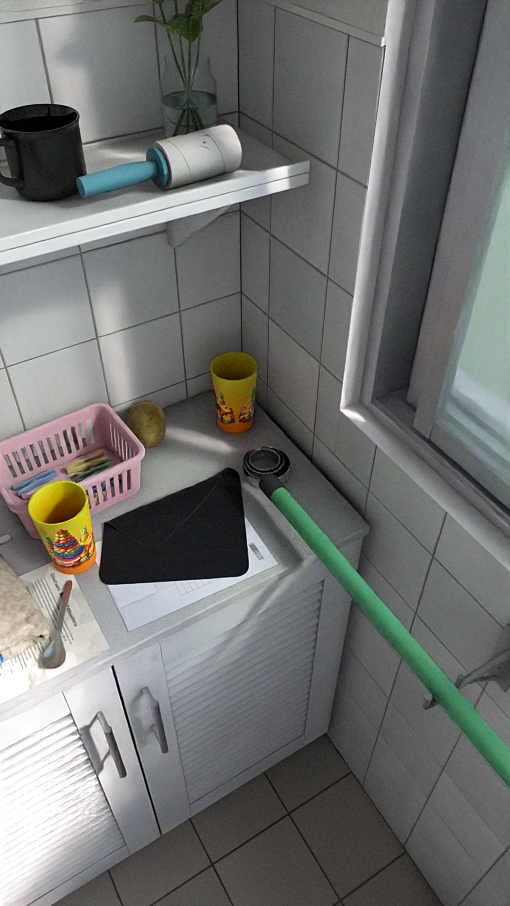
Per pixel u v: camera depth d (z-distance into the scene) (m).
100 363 1.146
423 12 0.695
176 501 1.105
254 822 1.566
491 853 1.170
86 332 1.094
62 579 1.007
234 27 0.922
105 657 0.919
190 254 1.107
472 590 0.933
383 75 0.734
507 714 0.970
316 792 1.612
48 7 0.794
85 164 0.812
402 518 1.021
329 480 1.182
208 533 1.066
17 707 0.875
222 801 1.598
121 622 0.957
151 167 0.792
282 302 1.096
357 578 0.944
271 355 1.199
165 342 1.191
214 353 1.268
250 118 0.982
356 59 0.753
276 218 1.018
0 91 0.823
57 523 0.920
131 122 0.928
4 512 1.098
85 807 1.188
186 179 0.810
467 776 1.143
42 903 1.343
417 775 1.319
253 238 1.101
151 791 1.286
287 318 1.101
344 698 1.507
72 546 0.963
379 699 1.342
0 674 0.901
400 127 0.781
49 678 0.897
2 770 0.975
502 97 0.666
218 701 1.212
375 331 0.967
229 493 1.125
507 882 1.159
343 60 0.771
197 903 1.454
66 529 0.932
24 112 0.796
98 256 1.024
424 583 1.038
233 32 0.925
